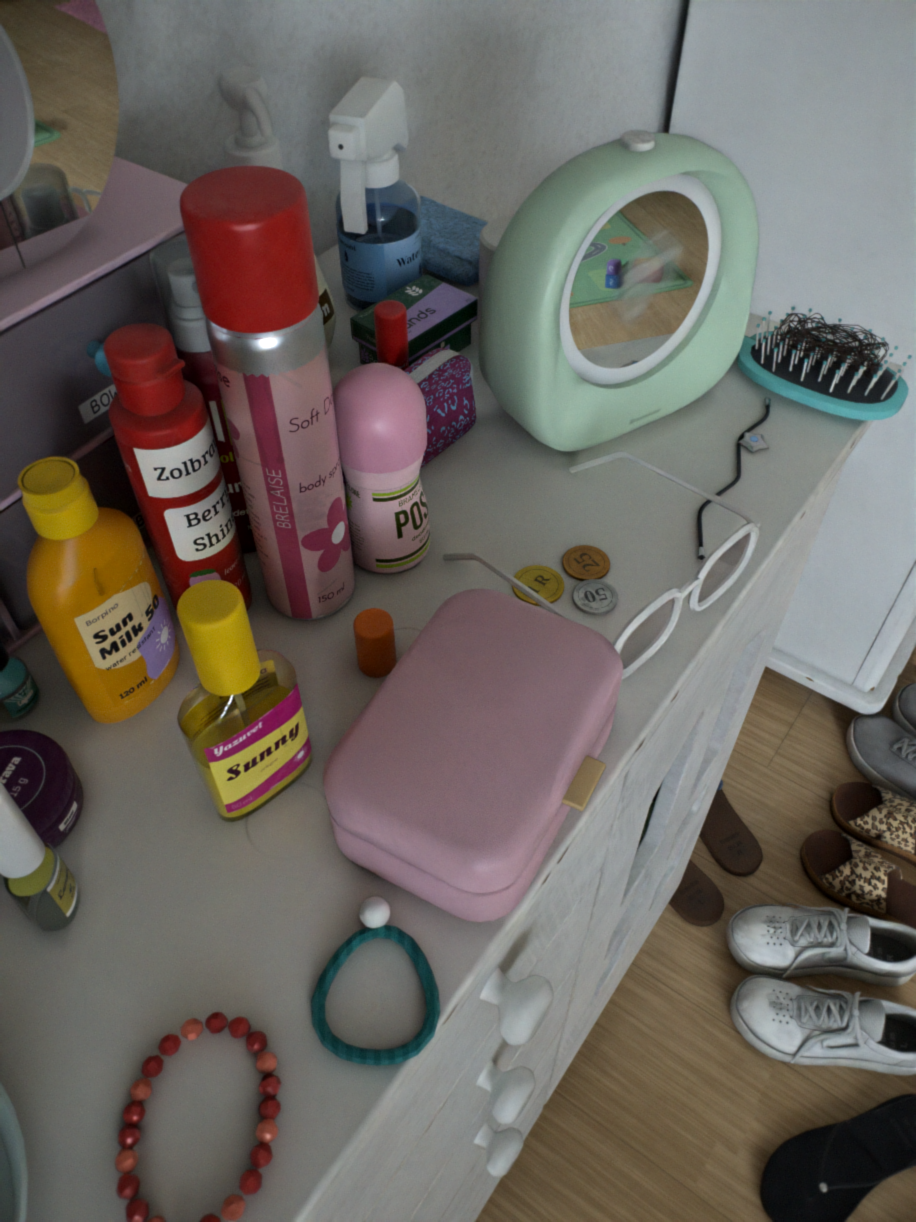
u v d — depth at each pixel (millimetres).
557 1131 1150
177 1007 359
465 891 358
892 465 1207
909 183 993
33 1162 326
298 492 415
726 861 1358
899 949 1268
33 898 387
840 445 570
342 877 393
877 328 1109
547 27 857
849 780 1463
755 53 1002
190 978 366
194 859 398
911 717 1494
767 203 1093
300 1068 345
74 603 381
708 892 1329
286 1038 352
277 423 386
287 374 371
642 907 922
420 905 385
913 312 1073
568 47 899
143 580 411
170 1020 356
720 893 1326
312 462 407
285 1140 330
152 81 559
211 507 424
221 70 595
